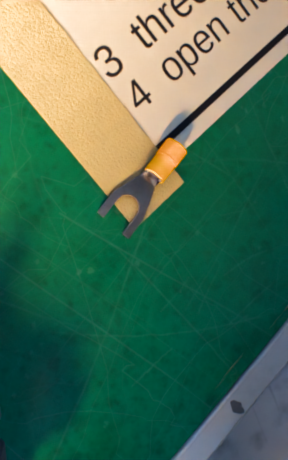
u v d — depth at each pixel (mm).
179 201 258
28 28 237
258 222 270
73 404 243
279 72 274
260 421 449
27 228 238
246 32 269
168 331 257
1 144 235
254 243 270
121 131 249
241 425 443
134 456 252
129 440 251
